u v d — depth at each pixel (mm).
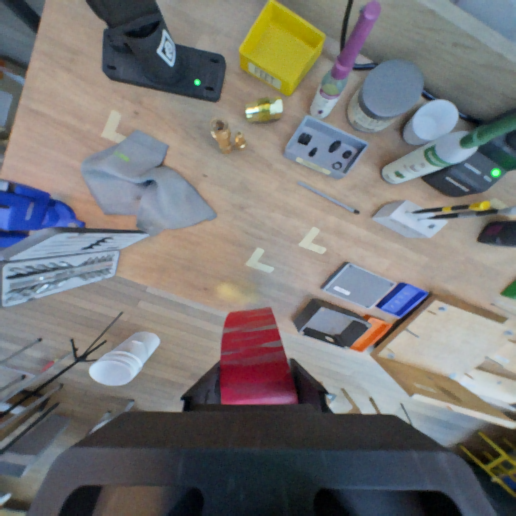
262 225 318
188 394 64
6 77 779
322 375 1583
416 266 343
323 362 1539
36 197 256
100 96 261
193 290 355
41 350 1480
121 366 1276
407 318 357
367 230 322
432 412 1734
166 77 241
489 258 339
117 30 186
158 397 1649
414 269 345
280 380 101
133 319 1397
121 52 238
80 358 1159
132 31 194
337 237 325
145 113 267
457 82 236
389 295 352
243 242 327
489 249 334
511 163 239
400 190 302
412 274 348
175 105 265
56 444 1838
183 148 281
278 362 107
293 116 270
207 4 232
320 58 250
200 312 1382
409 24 203
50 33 240
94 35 241
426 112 262
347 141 269
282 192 302
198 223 316
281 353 111
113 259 328
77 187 297
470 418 1763
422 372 370
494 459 1814
